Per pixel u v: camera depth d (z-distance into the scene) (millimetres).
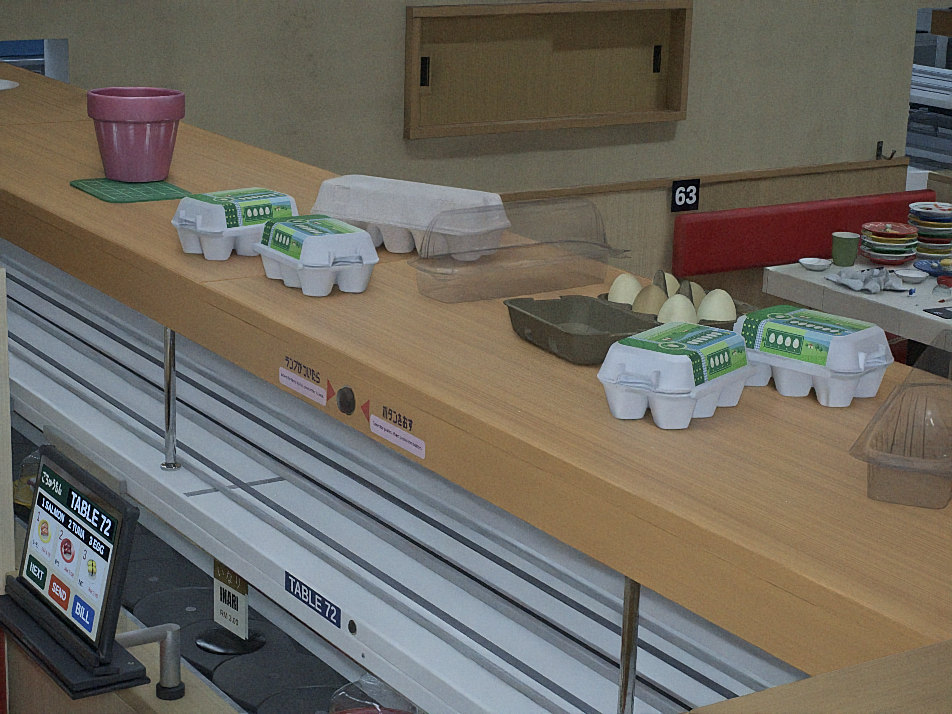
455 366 1987
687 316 2038
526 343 2082
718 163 5576
